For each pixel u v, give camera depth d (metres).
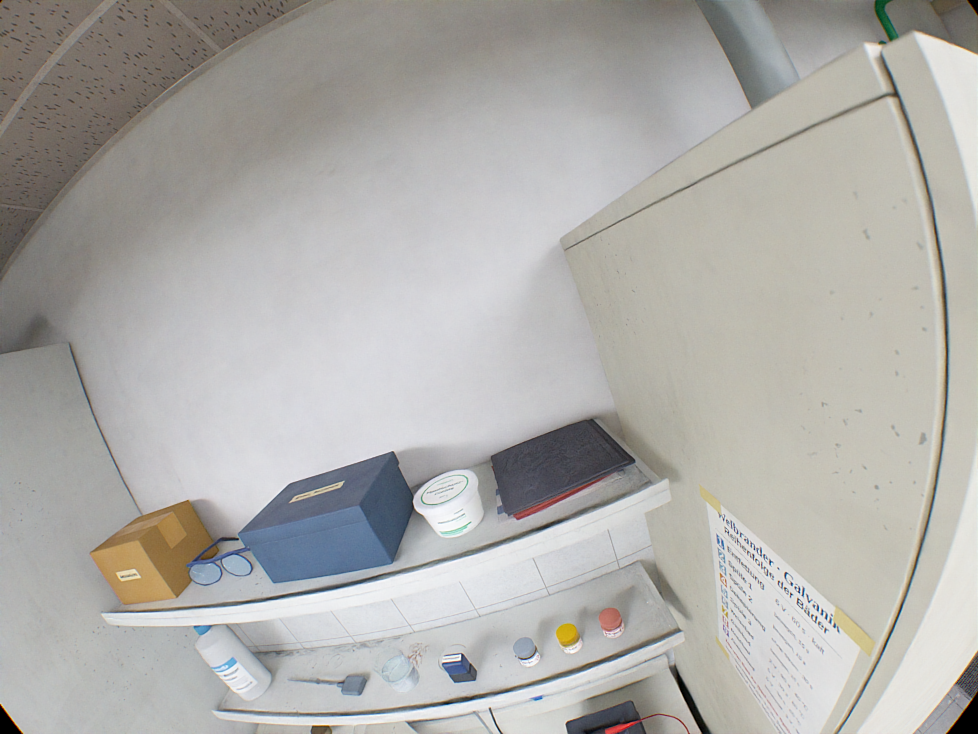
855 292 0.108
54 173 0.401
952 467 0.071
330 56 0.470
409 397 0.559
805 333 0.145
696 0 0.306
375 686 0.512
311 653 0.624
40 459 0.385
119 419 0.552
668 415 0.363
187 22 0.338
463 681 0.483
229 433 0.561
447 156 0.506
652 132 0.505
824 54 0.470
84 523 0.434
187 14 0.325
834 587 0.146
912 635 0.080
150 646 0.439
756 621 0.255
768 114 0.115
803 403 0.159
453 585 0.617
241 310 0.530
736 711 0.329
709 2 0.288
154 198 0.492
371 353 0.547
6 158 0.272
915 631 0.078
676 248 0.239
